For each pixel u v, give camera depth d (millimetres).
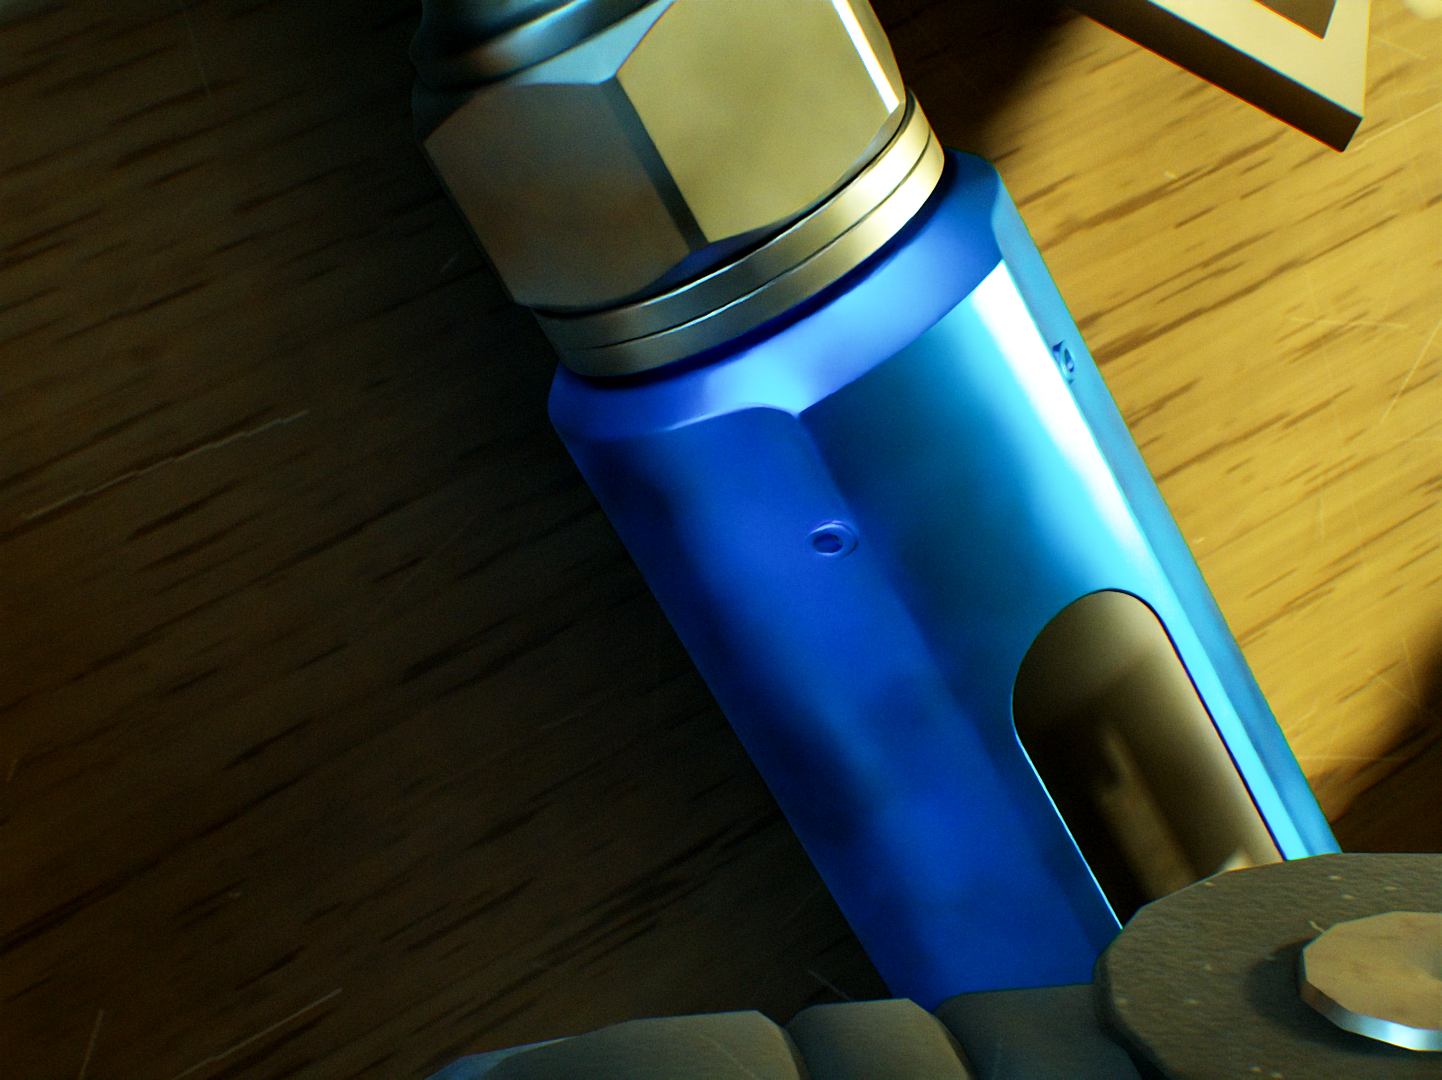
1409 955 87
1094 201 290
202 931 253
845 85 226
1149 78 291
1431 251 315
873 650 236
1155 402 298
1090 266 291
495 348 258
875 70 227
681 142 221
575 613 267
